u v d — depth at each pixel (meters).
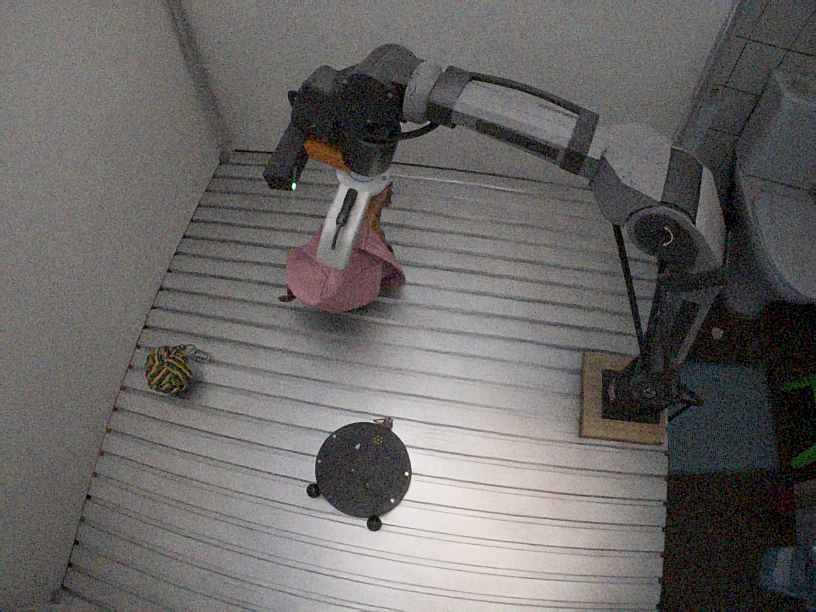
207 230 0.881
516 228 0.871
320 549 0.622
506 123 0.381
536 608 0.579
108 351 0.693
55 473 0.573
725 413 1.554
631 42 0.627
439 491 0.661
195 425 0.705
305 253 0.693
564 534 0.627
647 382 0.543
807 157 1.397
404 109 0.406
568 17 0.617
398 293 0.810
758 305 1.647
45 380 0.552
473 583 0.599
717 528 1.368
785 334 1.699
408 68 0.400
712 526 1.373
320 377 0.743
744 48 1.288
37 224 0.508
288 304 0.803
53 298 0.556
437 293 0.810
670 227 0.357
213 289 0.819
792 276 1.311
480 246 0.853
